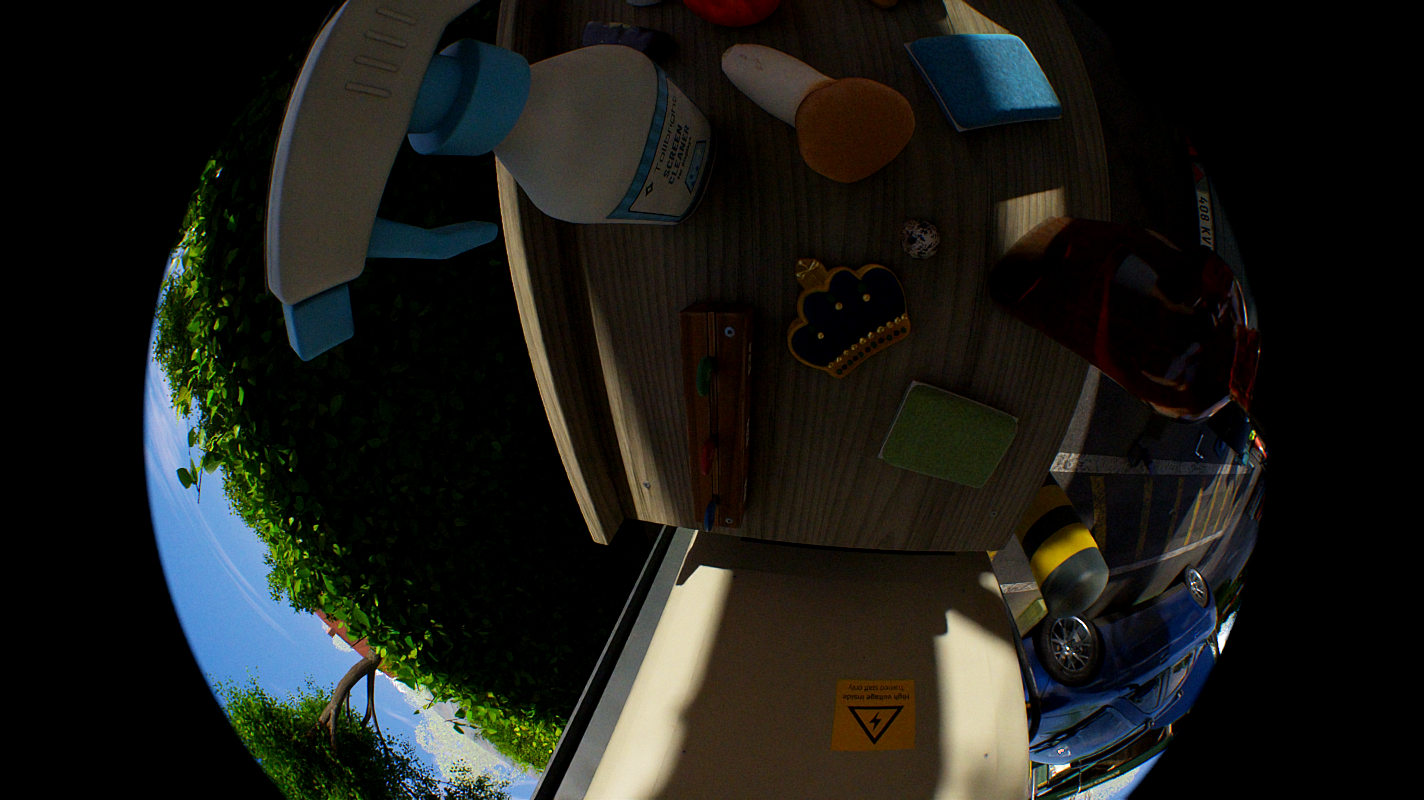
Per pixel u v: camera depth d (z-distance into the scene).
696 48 0.133
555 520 1.456
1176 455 0.572
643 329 0.256
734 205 0.192
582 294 0.253
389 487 0.643
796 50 0.122
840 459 0.269
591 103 0.071
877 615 0.412
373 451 0.620
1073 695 0.734
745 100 0.151
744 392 0.225
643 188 0.119
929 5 0.063
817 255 0.196
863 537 0.307
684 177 0.147
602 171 0.095
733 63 0.118
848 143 0.124
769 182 0.179
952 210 0.152
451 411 0.865
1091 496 0.936
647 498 0.355
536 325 0.226
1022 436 0.208
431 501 0.795
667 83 0.091
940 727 0.241
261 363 0.281
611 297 0.248
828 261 0.196
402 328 0.697
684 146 0.128
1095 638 0.948
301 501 0.392
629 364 0.275
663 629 0.441
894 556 0.501
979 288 0.171
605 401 0.302
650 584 1.087
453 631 0.815
